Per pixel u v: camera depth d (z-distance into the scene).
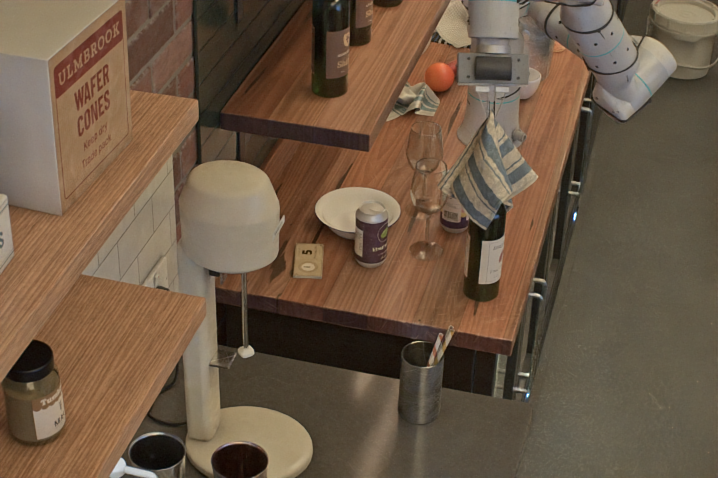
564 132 3.374
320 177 3.162
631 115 2.922
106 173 1.675
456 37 3.790
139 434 2.448
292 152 3.229
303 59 2.896
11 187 1.594
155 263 2.478
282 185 3.129
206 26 2.540
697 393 3.997
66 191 1.591
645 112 5.451
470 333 2.694
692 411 3.929
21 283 1.480
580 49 2.776
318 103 2.734
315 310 2.762
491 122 2.652
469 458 2.422
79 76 1.565
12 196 1.601
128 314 1.975
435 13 3.112
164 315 1.976
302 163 3.212
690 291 4.431
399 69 2.869
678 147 5.224
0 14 1.583
